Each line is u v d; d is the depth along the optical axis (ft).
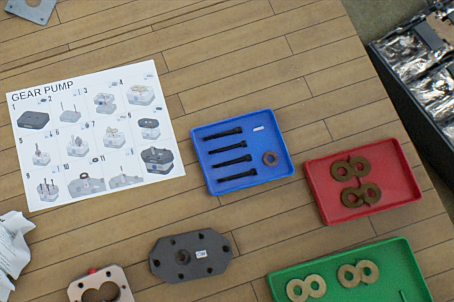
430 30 5.912
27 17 3.443
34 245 3.071
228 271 3.009
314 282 2.974
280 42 3.371
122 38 3.403
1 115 3.284
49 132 3.246
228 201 3.113
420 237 3.034
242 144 3.150
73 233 3.084
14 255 2.937
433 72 5.773
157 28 3.416
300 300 2.935
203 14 3.435
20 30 3.434
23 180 3.171
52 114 3.277
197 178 3.153
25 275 3.028
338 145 3.186
